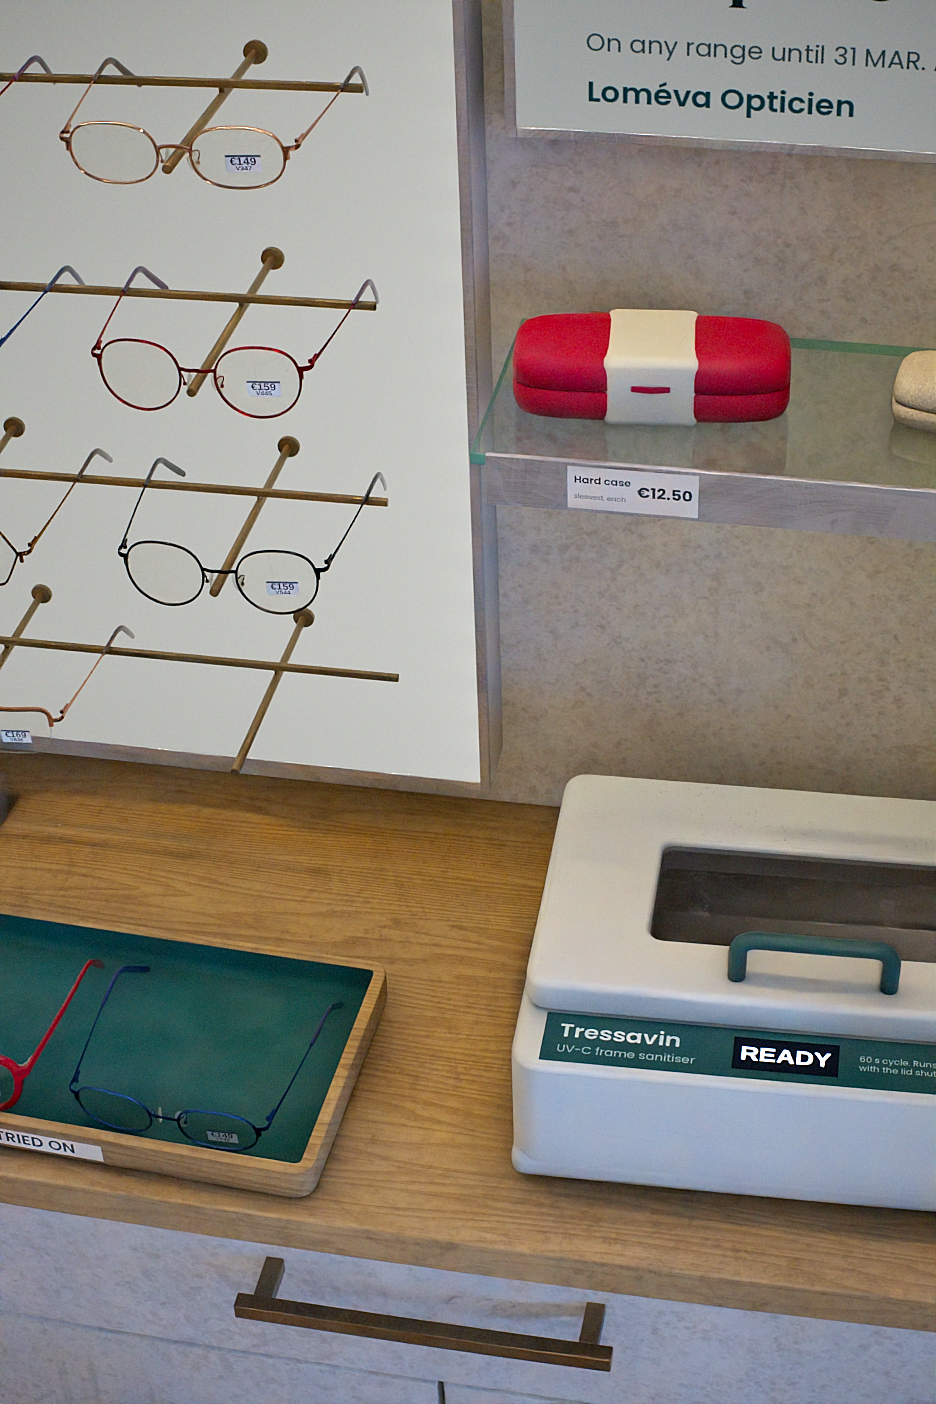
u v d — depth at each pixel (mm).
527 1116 1356
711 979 1348
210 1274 1478
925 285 1376
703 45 1272
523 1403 1495
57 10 1327
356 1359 1502
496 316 1450
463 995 1527
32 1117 1441
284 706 1612
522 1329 1446
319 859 1643
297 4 1295
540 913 1402
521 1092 1347
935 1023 1319
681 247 1395
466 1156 1413
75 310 1451
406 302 1399
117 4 1317
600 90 1301
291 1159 1407
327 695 1598
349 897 1610
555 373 1315
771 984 1342
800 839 1446
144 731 1653
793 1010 1331
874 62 1257
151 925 1593
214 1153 1384
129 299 1438
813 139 1292
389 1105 1450
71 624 1607
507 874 1624
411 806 1688
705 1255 1343
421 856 1642
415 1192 1391
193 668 1608
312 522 1513
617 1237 1356
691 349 1311
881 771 1604
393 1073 1472
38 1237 1493
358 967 1513
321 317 1418
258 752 1643
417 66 1304
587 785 1497
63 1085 1463
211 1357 1535
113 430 1501
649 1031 1348
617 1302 1410
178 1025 1505
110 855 1654
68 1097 1455
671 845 1451
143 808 1696
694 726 1614
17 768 1739
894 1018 1322
